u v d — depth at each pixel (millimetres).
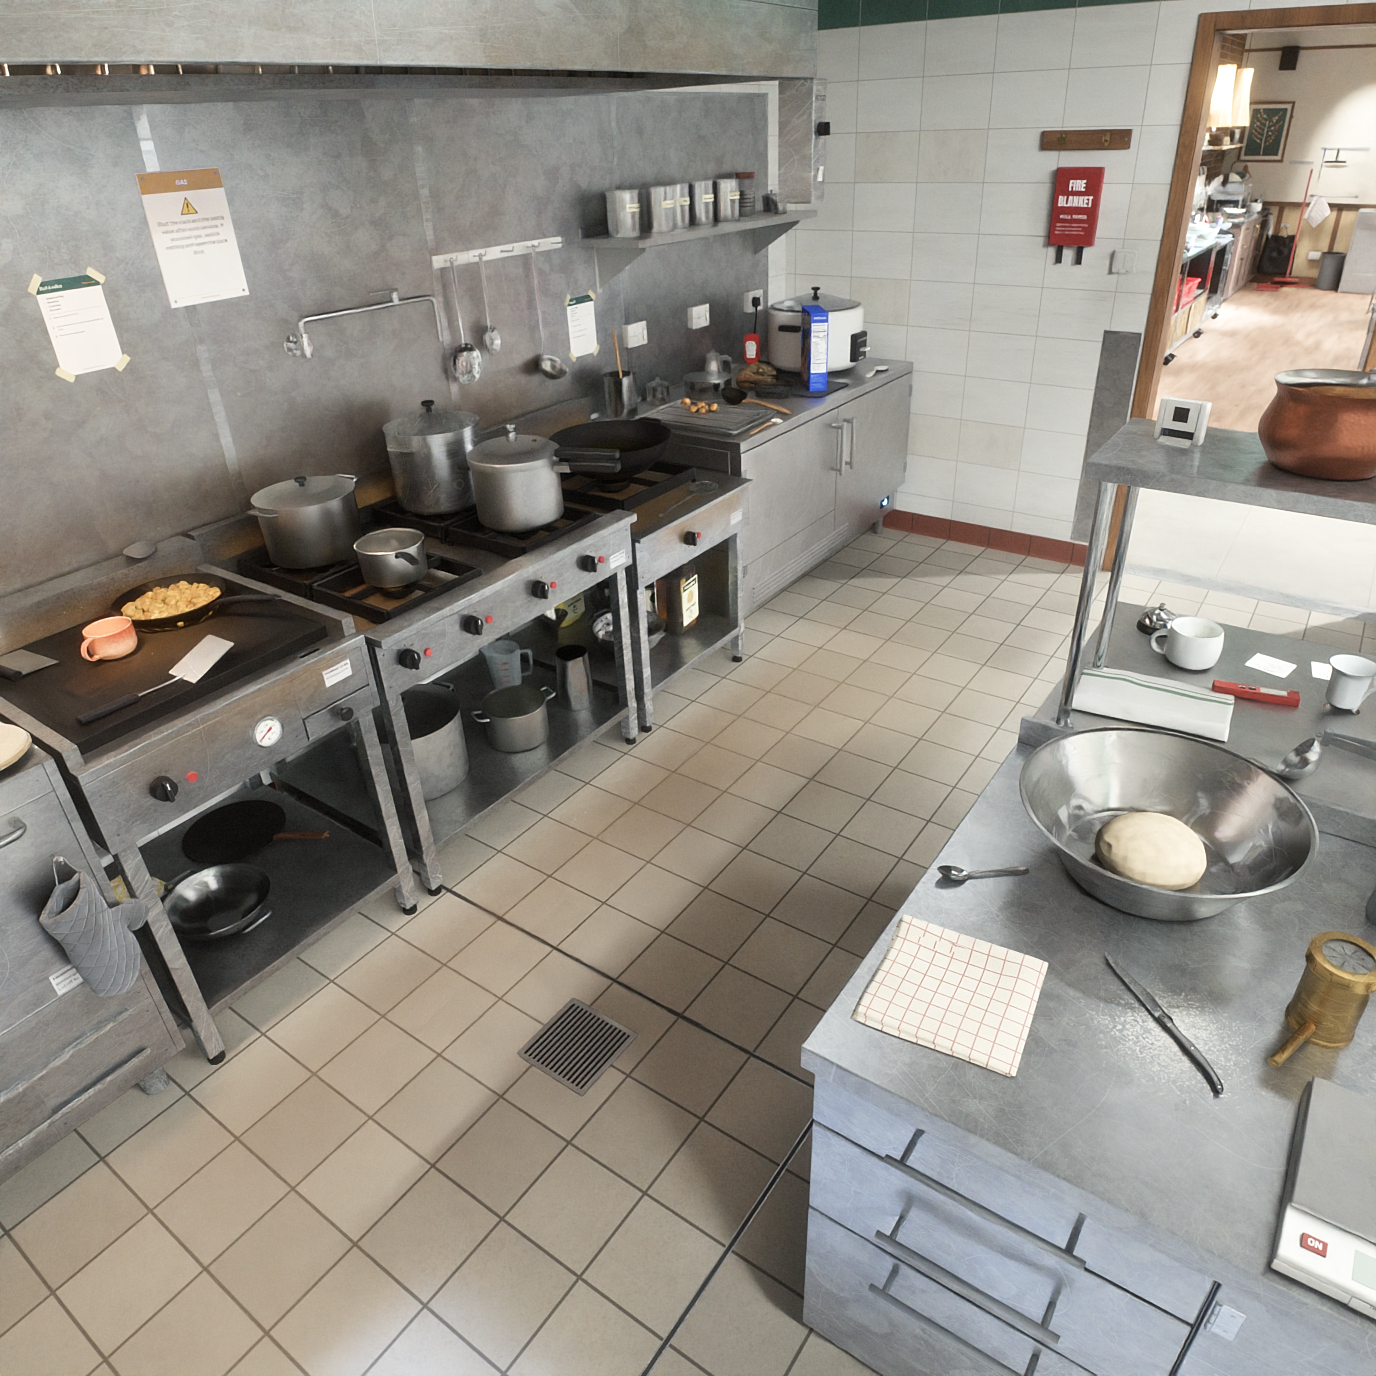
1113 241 3758
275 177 2479
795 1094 2061
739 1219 1825
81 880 1739
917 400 4528
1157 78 3437
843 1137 1245
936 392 4457
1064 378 4098
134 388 2335
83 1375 1610
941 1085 1100
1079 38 3521
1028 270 3990
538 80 2589
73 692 1975
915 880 2630
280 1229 1836
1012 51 3667
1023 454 4347
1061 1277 1110
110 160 2151
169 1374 1611
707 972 2373
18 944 1721
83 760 1804
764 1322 1660
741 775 3090
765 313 4578
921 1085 1101
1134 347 3883
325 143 2565
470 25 1717
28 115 1996
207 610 2240
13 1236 1831
